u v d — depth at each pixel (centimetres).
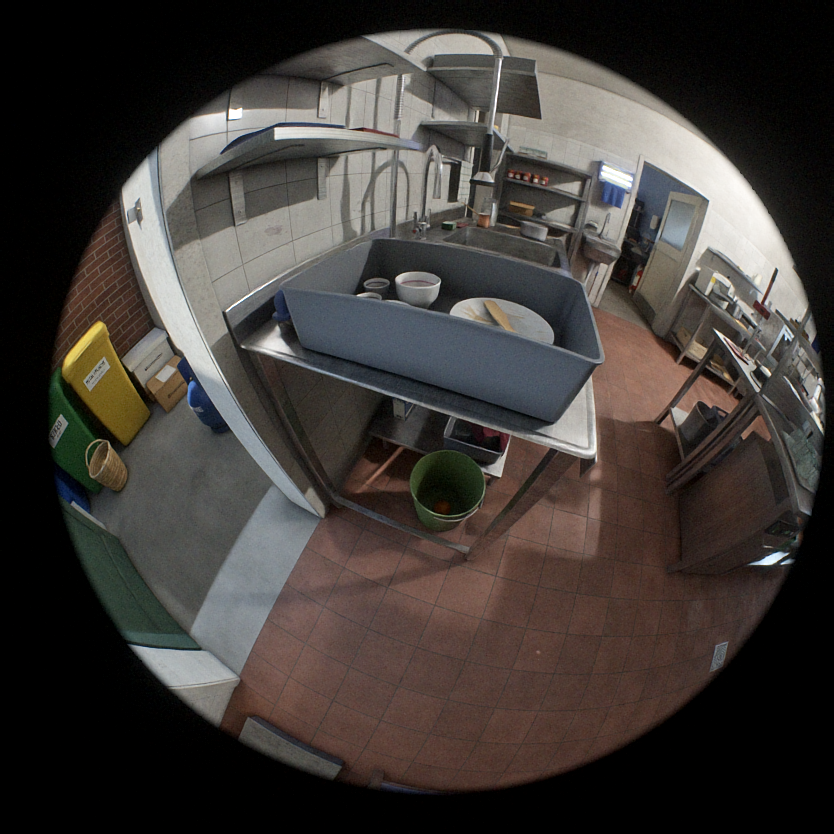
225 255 34.4
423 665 72.2
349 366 43.0
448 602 91.2
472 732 49.5
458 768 33.7
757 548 50.7
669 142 94.0
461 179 111.7
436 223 118.5
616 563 100.7
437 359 36.8
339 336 39.9
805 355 113.9
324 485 93.7
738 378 194.9
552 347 28.6
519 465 136.7
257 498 110.8
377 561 100.5
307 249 54.8
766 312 57.8
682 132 70.9
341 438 109.3
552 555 105.5
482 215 129.0
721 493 83.8
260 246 41.3
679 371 223.6
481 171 54.1
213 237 29.8
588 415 40.0
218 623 65.6
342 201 56.7
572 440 36.5
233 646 60.6
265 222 39.1
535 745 40.4
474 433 121.6
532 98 55.7
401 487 124.4
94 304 66.6
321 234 56.6
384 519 102.5
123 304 97.3
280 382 57.2
